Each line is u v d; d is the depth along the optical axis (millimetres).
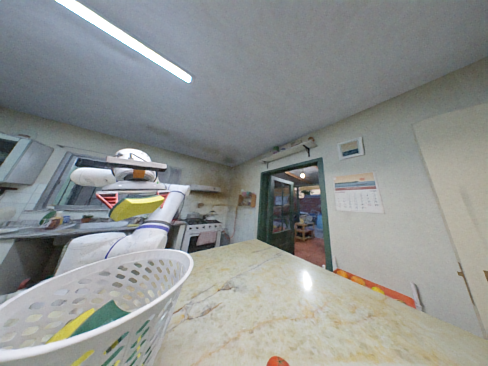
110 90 975
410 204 739
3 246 857
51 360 137
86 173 413
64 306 251
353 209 950
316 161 1288
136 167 317
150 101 1067
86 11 541
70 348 144
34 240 1036
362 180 947
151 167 336
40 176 1306
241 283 558
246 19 559
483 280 426
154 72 817
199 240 1603
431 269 638
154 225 626
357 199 945
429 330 382
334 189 1089
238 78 830
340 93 904
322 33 593
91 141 1579
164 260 384
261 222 1784
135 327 183
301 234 3371
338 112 1089
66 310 253
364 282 755
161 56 701
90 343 152
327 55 679
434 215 667
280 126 1327
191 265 313
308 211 8795
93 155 1571
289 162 1584
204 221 1935
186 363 278
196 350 303
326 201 1114
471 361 308
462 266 459
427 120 606
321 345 327
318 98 956
